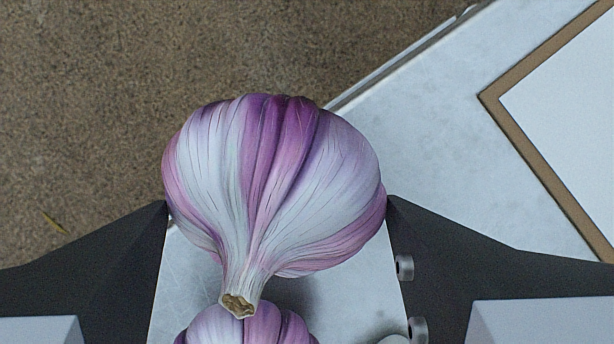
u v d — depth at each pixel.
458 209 0.218
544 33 0.207
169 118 1.060
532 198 0.217
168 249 0.222
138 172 1.079
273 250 0.120
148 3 1.024
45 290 0.083
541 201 0.218
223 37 1.034
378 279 0.224
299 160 0.111
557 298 0.078
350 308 0.226
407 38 1.032
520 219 0.219
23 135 1.068
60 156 1.074
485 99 0.208
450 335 0.088
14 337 0.070
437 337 0.095
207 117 0.117
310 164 0.113
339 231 0.124
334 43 1.035
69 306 0.079
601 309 0.076
